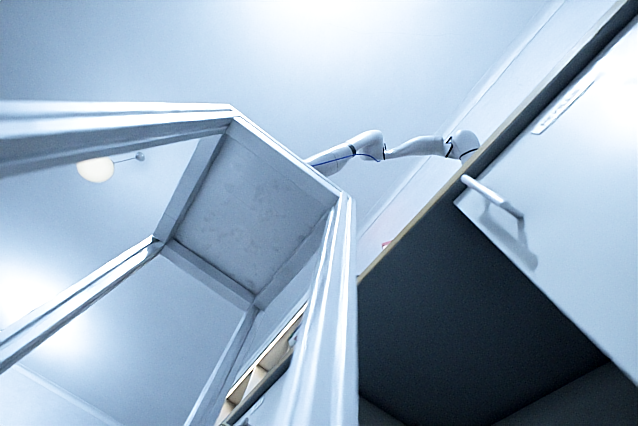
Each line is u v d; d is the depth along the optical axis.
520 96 1.712
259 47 2.474
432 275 0.599
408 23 2.217
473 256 0.567
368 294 0.646
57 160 0.239
